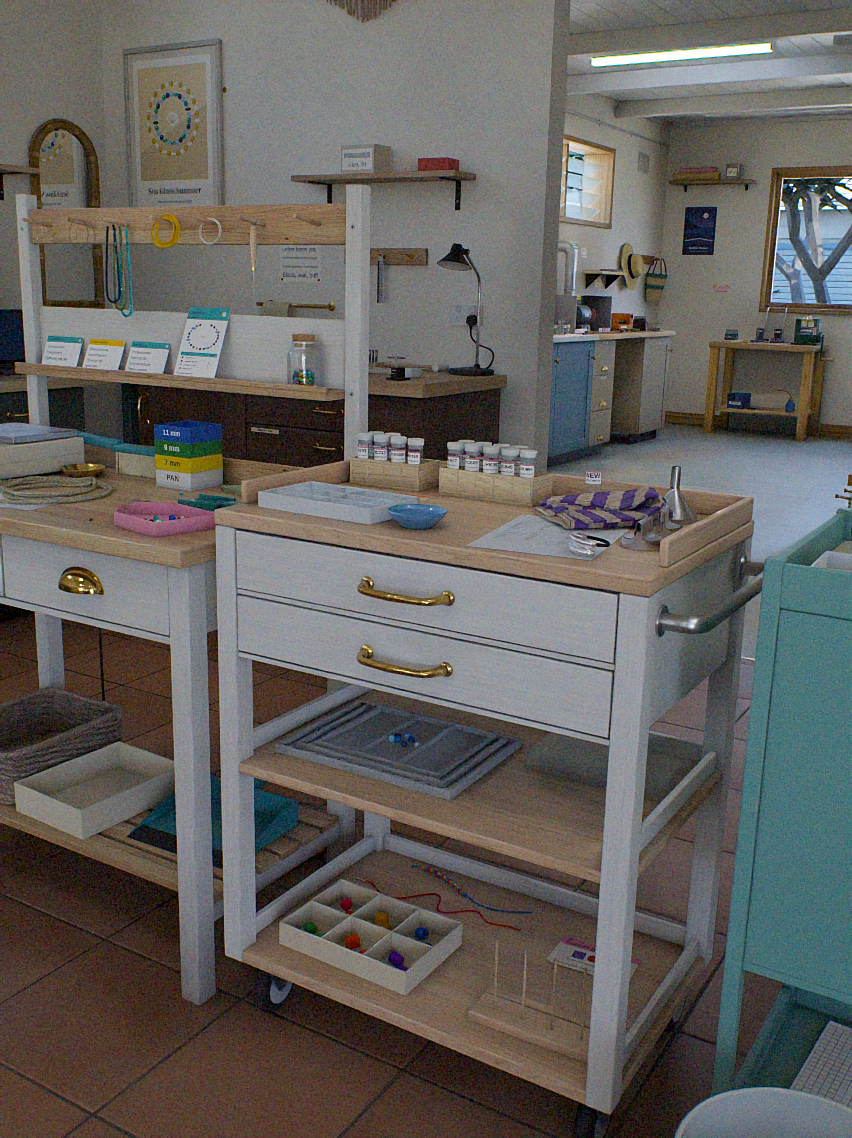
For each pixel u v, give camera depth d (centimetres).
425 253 406.1
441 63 390.2
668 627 136.5
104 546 176.0
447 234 401.9
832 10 602.1
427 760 175.2
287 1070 175.3
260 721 314.9
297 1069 175.6
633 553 144.6
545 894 198.6
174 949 206.3
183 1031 183.8
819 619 124.7
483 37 380.4
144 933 211.1
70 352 238.9
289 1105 167.8
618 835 141.2
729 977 138.6
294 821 215.4
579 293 907.1
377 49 402.0
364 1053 179.9
